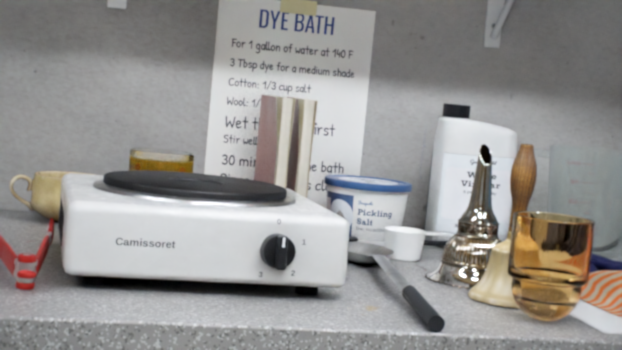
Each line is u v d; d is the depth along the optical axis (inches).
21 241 49.24
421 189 63.69
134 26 59.14
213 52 60.22
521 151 45.07
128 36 59.13
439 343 38.50
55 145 58.89
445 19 62.93
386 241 54.06
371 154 62.81
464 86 63.61
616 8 65.17
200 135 60.54
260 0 60.41
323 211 43.87
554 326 41.62
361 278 47.88
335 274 42.19
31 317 35.38
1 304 36.73
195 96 60.25
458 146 59.13
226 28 60.16
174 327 36.37
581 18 64.75
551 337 39.63
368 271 49.84
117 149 59.63
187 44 59.86
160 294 40.61
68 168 59.16
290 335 37.28
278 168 56.36
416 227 63.87
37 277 41.67
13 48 57.90
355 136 62.41
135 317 36.59
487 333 39.25
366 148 62.70
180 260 40.82
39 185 54.81
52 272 42.88
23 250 47.06
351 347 37.80
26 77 58.20
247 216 41.38
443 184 59.32
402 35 62.47
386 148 62.96
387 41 62.31
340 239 42.17
